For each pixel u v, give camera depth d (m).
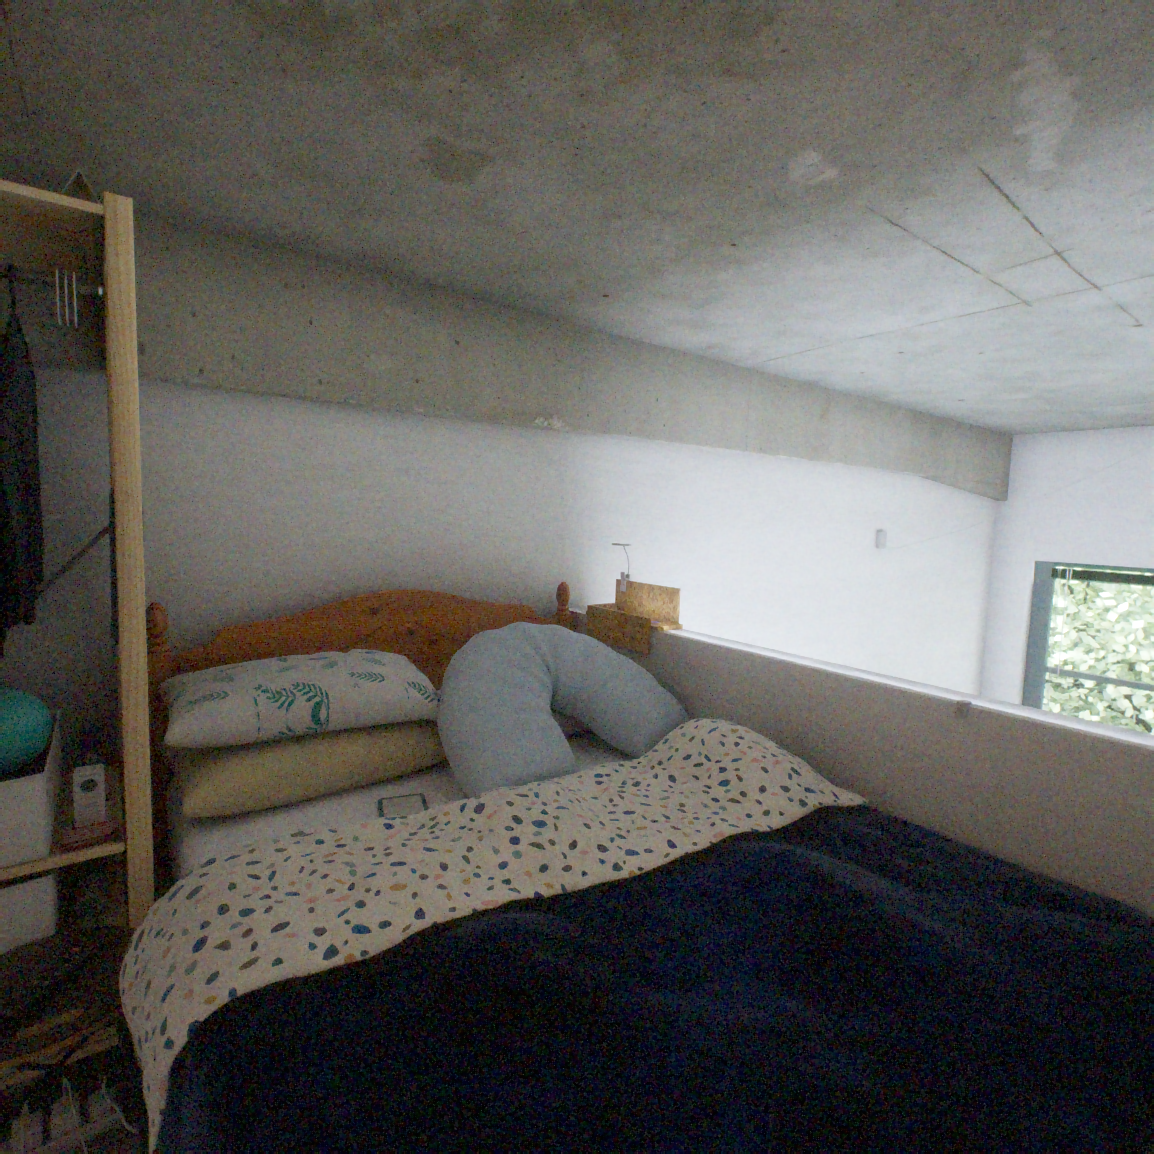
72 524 1.670
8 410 1.144
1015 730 1.352
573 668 1.938
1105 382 3.198
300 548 2.016
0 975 1.115
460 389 2.221
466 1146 0.680
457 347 2.200
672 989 0.914
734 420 3.100
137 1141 1.282
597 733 1.912
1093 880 1.253
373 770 1.632
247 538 1.922
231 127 1.250
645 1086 0.737
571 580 2.675
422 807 1.537
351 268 1.967
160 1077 0.835
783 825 1.342
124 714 1.296
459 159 1.339
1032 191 1.396
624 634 2.330
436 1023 0.830
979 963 0.978
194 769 1.468
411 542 2.236
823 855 1.229
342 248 1.824
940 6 0.904
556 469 2.579
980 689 5.396
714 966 0.963
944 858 1.292
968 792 1.430
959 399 3.752
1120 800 1.215
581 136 1.244
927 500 4.519
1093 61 1.001
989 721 1.392
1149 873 1.185
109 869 1.582
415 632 2.175
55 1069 1.106
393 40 1.003
